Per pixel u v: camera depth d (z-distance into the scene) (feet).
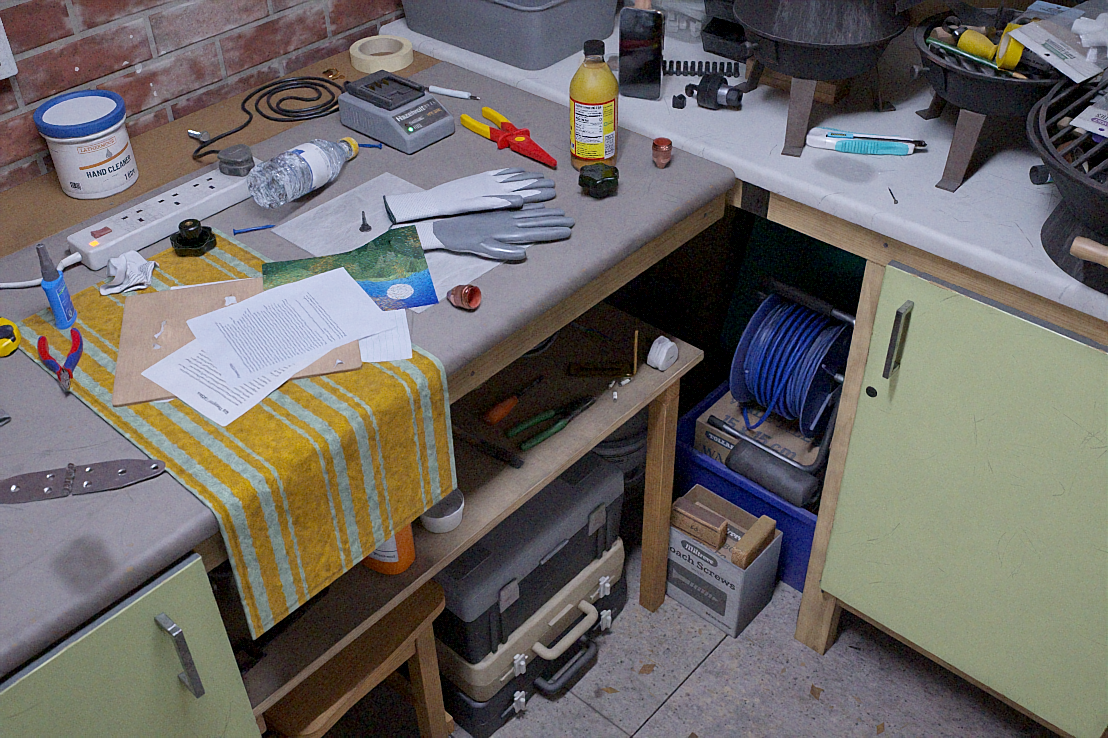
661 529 6.638
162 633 3.603
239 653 4.530
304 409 3.958
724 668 6.763
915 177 5.101
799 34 4.966
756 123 5.552
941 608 5.819
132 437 3.857
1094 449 4.718
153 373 4.109
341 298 4.461
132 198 5.198
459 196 4.963
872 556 5.986
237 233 4.928
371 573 4.855
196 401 3.988
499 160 5.410
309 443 3.823
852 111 5.641
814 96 5.736
